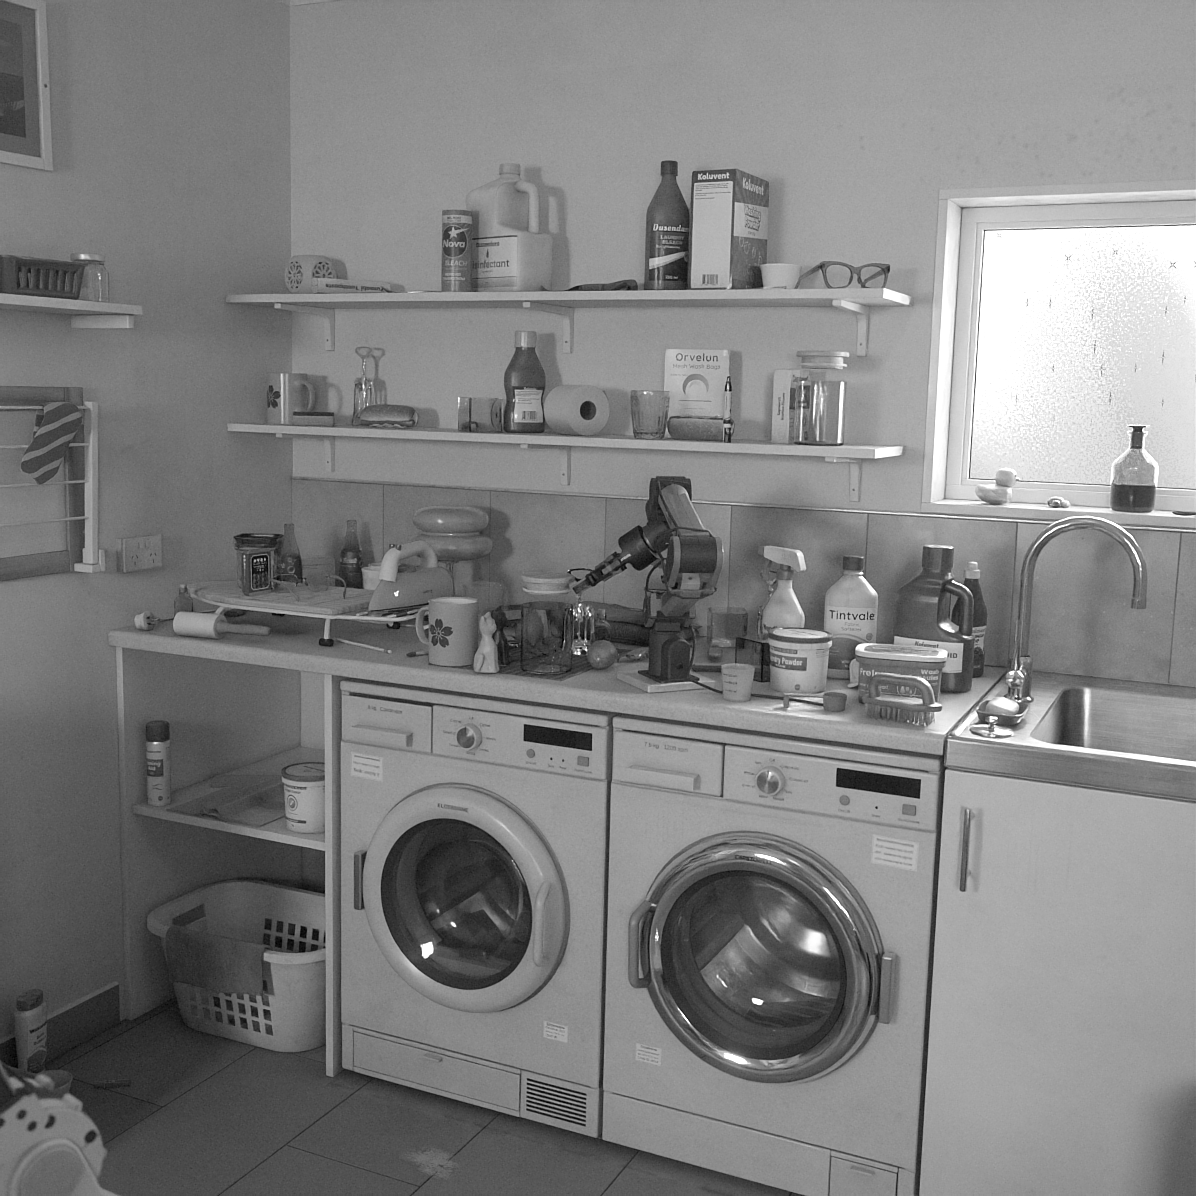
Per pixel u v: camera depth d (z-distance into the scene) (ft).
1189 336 9.055
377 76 10.866
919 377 9.340
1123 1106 7.237
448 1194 8.239
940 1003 7.596
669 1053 8.487
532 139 10.358
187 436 10.489
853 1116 8.015
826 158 9.434
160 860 10.511
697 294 9.078
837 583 8.752
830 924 7.793
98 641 9.847
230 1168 8.457
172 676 10.463
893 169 9.251
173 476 10.390
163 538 10.349
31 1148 2.919
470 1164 8.563
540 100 10.293
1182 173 8.509
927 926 7.691
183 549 10.552
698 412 9.770
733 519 9.998
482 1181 8.382
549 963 8.661
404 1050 9.368
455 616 8.830
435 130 10.701
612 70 10.021
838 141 9.385
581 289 9.560
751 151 9.652
